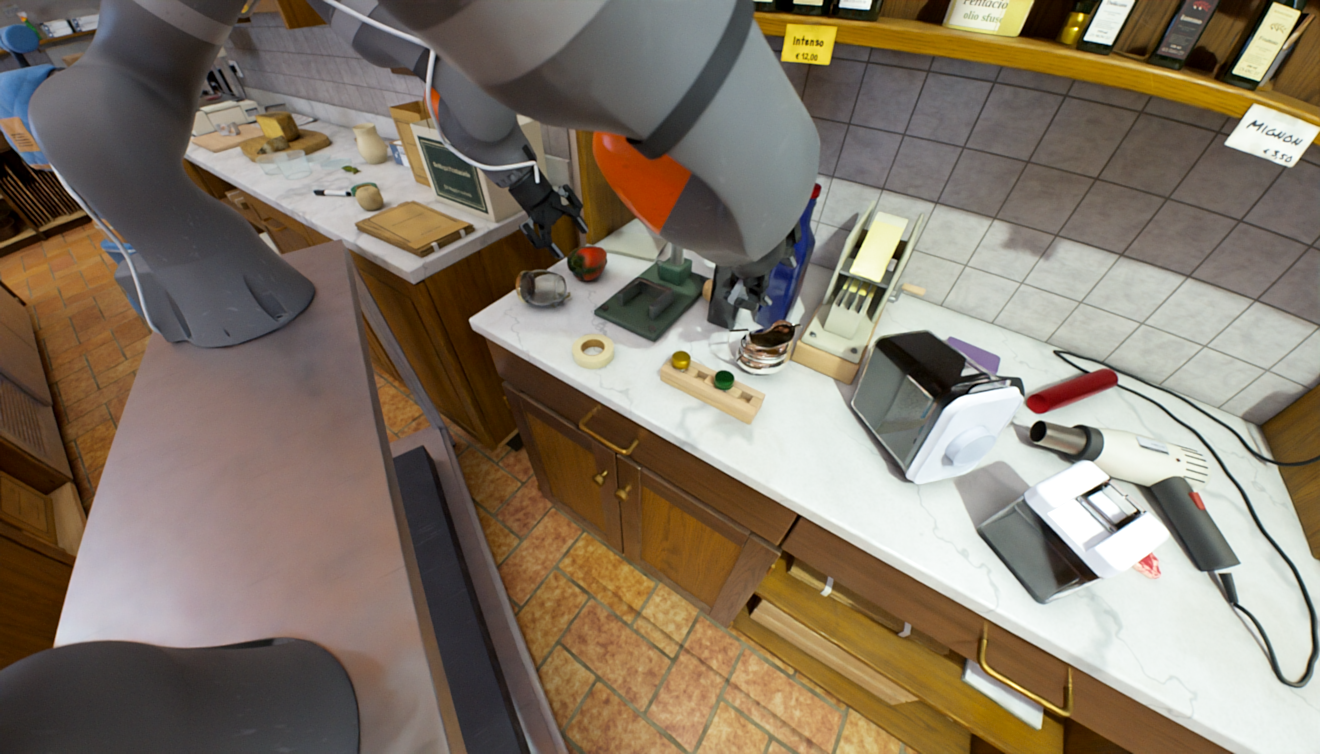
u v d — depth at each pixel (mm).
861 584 596
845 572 602
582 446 903
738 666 1133
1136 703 413
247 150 1548
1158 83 375
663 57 176
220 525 488
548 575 1310
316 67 1717
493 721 856
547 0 143
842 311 667
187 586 436
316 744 313
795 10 555
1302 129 318
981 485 558
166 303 691
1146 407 659
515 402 982
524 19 148
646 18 163
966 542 501
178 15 477
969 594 458
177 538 474
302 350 719
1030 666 484
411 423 1737
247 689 293
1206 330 611
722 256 384
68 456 1582
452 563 1093
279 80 1990
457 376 1212
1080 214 636
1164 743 419
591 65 170
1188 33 362
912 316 833
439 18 147
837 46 698
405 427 1722
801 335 718
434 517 1184
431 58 562
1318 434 516
